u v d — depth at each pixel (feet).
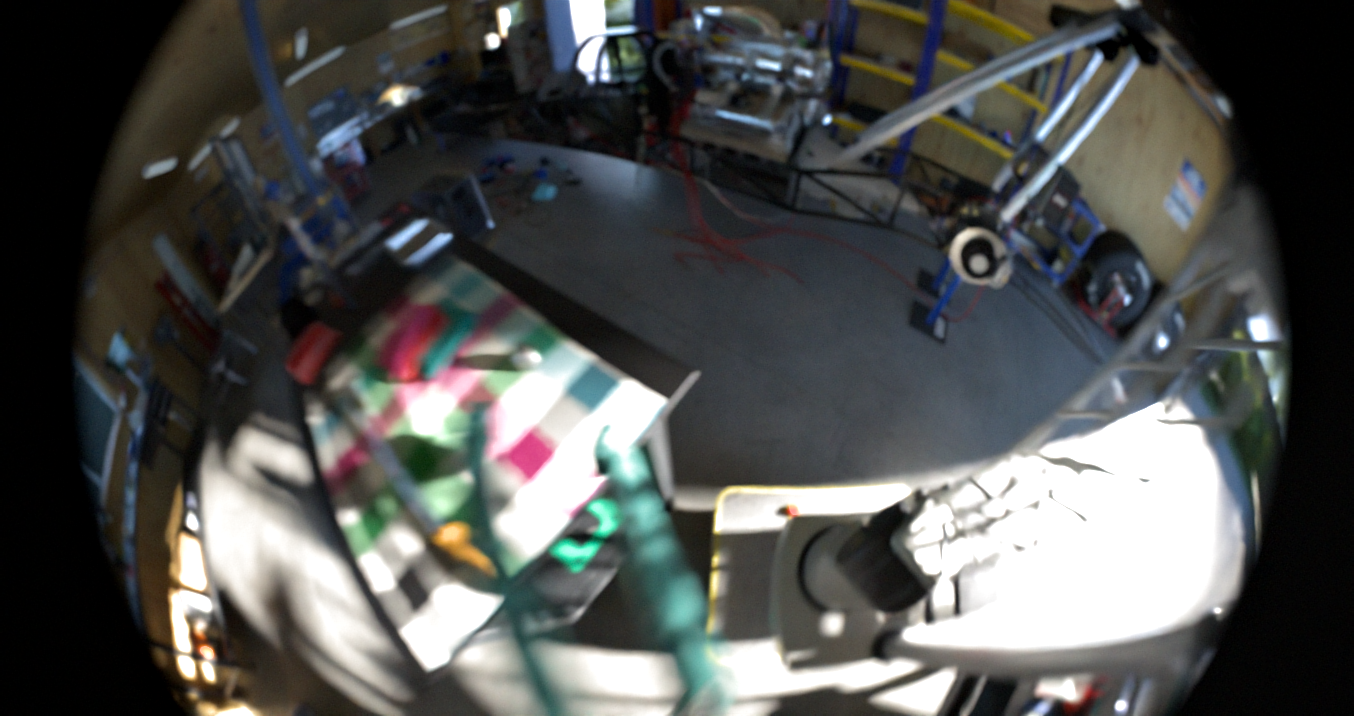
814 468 4.216
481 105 10.943
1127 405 0.345
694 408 4.777
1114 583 1.938
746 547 2.891
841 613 1.833
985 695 1.708
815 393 4.863
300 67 6.166
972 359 5.129
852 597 1.616
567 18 9.399
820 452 4.339
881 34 6.228
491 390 1.557
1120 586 1.814
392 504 1.186
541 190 8.109
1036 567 2.823
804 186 5.630
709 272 6.373
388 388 1.552
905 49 6.147
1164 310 0.277
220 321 6.919
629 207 7.806
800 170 4.965
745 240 6.917
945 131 7.187
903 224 7.622
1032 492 3.546
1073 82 1.768
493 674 2.624
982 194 4.377
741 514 3.078
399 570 1.013
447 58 15.196
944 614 1.420
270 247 3.320
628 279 6.303
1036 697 0.942
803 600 1.925
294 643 1.882
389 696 2.029
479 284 2.014
